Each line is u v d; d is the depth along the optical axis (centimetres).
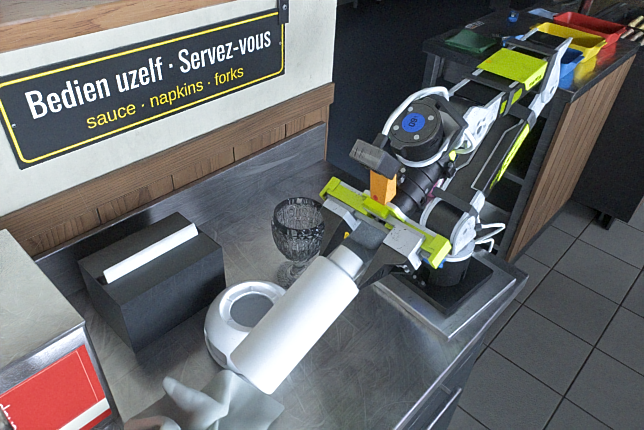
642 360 192.2
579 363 189.5
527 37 77.0
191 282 78.3
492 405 173.8
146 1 51.1
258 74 93.7
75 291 84.8
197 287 80.0
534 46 73.2
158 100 80.3
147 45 74.5
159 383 72.7
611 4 263.8
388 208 59.1
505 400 175.6
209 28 81.1
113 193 81.5
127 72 74.2
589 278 225.3
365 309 85.5
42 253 77.9
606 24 206.9
